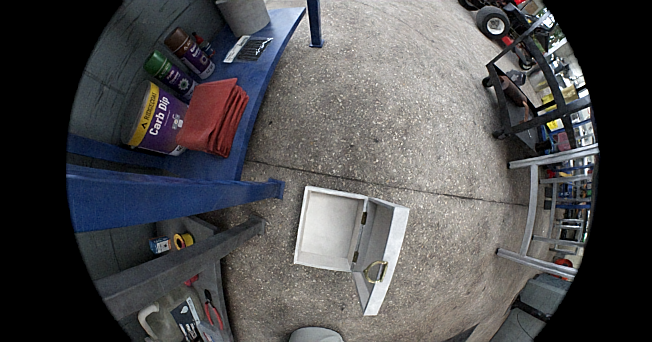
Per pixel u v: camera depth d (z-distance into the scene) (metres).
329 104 0.549
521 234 0.488
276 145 0.528
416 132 0.544
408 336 0.422
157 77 0.185
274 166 0.519
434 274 0.476
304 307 0.454
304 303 0.457
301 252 0.470
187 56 0.232
